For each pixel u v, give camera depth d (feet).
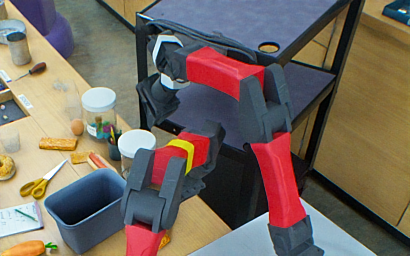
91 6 13.801
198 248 4.354
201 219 4.573
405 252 7.958
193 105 7.001
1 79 6.275
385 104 7.022
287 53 5.344
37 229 4.596
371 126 7.355
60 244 4.465
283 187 3.498
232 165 8.522
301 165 8.419
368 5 6.808
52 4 11.916
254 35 5.571
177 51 3.692
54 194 4.217
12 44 6.235
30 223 4.618
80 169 5.106
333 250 4.108
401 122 6.929
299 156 8.905
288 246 3.673
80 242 4.240
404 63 6.567
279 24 5.677
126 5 12.119
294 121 6.596
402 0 6.686
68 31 12.067
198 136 3.350
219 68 3.434
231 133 6.559
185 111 6.924
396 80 6.748
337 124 7.870
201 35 5.589
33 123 5.636
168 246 4.385
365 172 7.792
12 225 4.612
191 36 5.607
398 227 7.710
